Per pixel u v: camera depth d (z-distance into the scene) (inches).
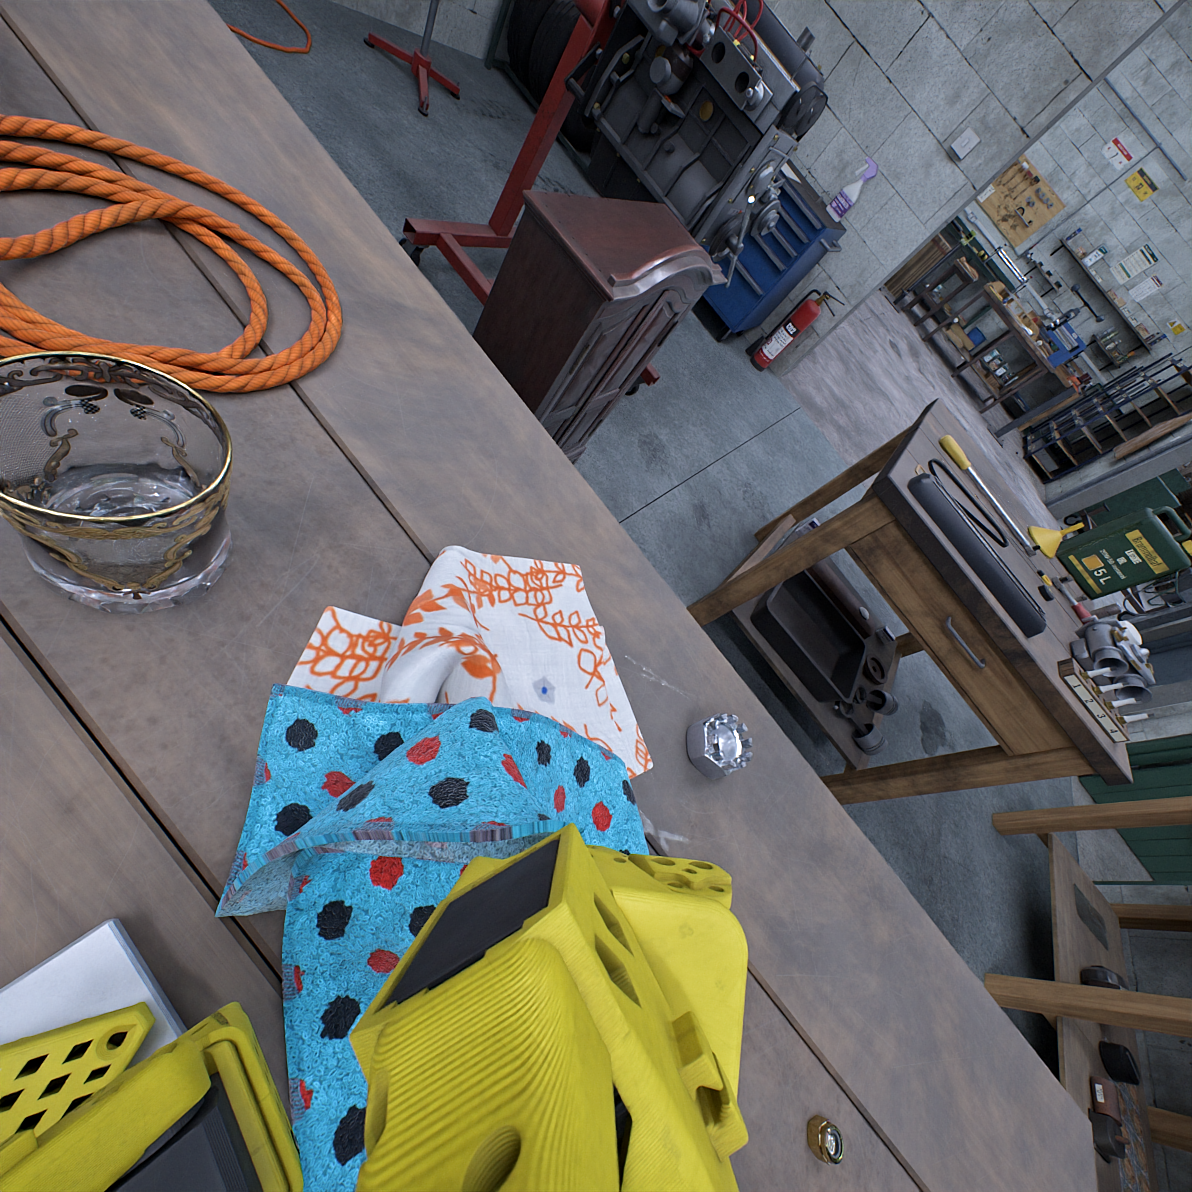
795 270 105.76
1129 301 296.63
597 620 16.98
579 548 17.98
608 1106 1.97
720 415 103.79
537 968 2.19
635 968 3.17
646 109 52.03
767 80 47.38
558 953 2.35
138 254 13.74
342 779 9.88
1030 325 266.90
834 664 69.99
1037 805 105.12
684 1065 2.80
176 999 8.38
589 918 2.74
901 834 75.87
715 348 117.43
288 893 9.18
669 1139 2.28
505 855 8.49
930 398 223.05
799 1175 12.65
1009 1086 17.98
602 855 4.73
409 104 90.31
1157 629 146.01
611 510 71.97
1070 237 293.48
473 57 114.51
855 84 98.66
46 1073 6.61
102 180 13.86
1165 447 228.09
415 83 94.81
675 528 78.42
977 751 51.95
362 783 8.63
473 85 108.13
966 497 53.41
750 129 50.11
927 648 48.57
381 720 9.81
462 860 8.54
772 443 111.71
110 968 7.71
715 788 16.59
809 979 15.34
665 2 43.74
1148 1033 75.06
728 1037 3.79
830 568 76.36
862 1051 15.26
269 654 11.29
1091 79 82.52
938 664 48.65
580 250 35.36
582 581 17.23
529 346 41.93
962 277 263.54
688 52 47.96
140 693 9.81
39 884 8.12
